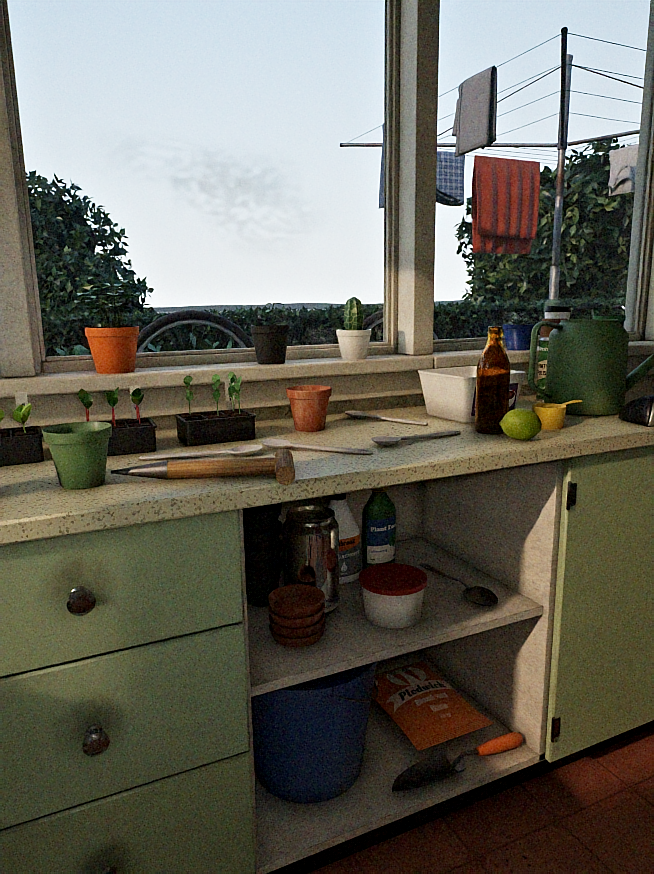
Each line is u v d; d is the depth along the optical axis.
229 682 0.928
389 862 1.168
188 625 0.883
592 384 1.345
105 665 0.843
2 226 1.099
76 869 0.879
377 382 1.453
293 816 1.139
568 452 1.115
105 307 1.183
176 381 1.229
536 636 1.254
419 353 1.510
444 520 1.502
